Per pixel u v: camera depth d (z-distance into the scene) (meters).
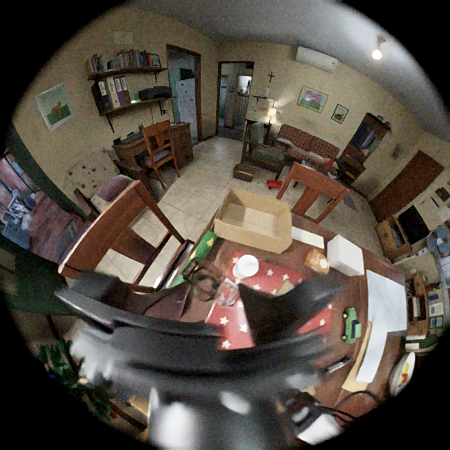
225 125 3.966
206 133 2.733
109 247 0.254
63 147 0.404
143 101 0.818
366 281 0.299
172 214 1.298
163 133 1.174
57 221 0.887
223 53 1.230
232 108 3.327
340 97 1.142
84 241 0.176
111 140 0.904
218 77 1.762
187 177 1.742
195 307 0.251
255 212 0.459
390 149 1.116
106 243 0.243
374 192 1.970
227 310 0.255
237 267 0.242
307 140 2.075
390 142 1.027
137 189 0.307
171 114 1.518
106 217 0.232
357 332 0.155
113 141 0.893
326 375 0.112
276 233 0.410
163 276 0.534
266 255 0.360
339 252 0.309
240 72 2.210
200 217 1.315
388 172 1.448
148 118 1.206
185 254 0.624
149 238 1.083
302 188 1.920
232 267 0.328
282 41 0.696
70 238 0.827
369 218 1.753
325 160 1.914
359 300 0.255
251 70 2.072
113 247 0.270
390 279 0.286
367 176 1.912
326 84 1.098
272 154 1.694
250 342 0.206
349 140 1.664
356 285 0.293
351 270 0.286
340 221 1.543
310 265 0.329
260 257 0.354
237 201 0.457
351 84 0.813
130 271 0.850
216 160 2.149
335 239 0.360
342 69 0.687
